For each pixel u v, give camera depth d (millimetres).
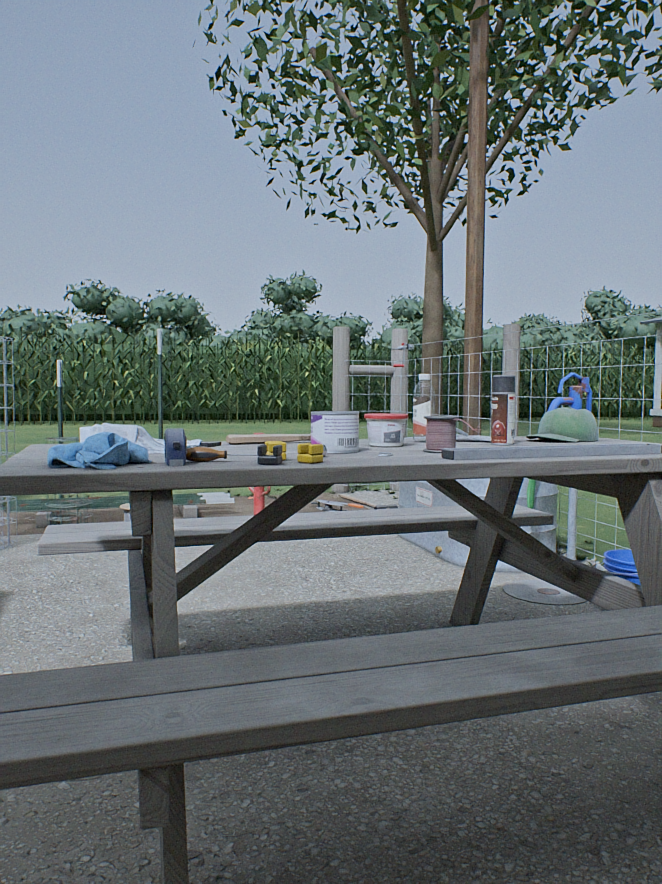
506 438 1952
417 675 1121
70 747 890
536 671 1140
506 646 1250
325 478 1399
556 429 2115
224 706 1007
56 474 1250
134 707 1003
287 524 2370
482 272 8783
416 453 1696
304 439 2026
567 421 2106
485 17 8560
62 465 1344
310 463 1440
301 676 1119
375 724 1000
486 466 1506
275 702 1021
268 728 953
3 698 1029
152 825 924
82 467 1341
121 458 1374
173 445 1377
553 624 1370
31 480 1237
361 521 2431
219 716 977
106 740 908
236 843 1368
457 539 2689
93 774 888
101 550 2112
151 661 1172
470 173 8715
